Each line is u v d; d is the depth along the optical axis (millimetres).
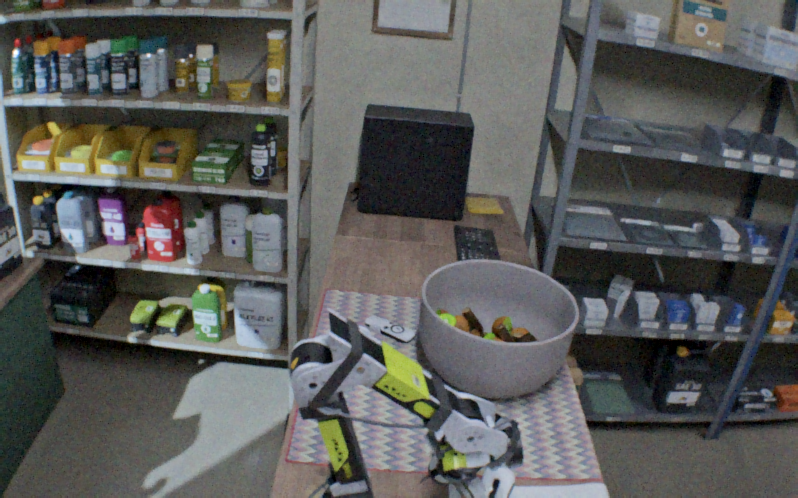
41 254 2289
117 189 2536
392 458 1194
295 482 1115
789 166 2004
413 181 2162
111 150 2252
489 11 2190
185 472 2211
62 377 2583
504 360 1248
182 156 2182
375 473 1155
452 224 2211
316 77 2316
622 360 2872
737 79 2254
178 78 2075
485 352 1247
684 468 2406
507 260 1998
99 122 2402
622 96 2313
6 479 1950
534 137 2400
